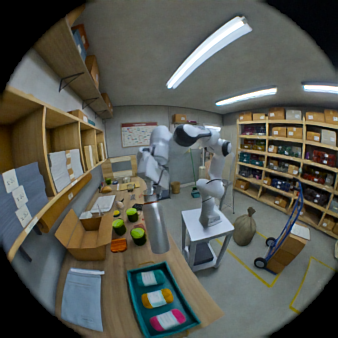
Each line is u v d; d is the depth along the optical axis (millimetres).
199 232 765
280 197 1748
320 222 625
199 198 2740
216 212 862
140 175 311
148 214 330
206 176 4392
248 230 1098
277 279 460
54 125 356
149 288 281
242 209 2065
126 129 2379
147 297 208
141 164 322
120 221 630
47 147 366
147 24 303
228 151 665
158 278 300
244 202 2312
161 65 943
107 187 1214
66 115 320
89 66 450
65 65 240
